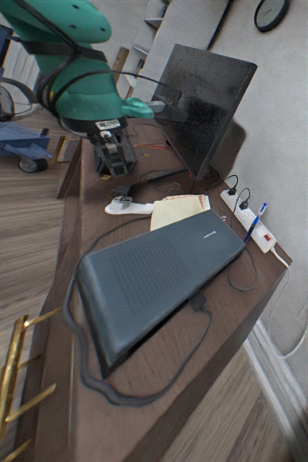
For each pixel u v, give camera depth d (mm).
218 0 1145
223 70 605
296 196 622
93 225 341
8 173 769
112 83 262
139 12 1524
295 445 447
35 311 466
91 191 408
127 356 214
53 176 856
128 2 1449
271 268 441
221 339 273
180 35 1076
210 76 650
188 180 631
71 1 185
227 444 416
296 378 500
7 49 1034
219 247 377
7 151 779
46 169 874
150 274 272
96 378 194
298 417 466
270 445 442
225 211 566
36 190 757
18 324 250
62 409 193
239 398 488
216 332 278
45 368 265
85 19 197
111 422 176
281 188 665
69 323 218
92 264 251
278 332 557
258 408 488
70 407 183
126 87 1468
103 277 243
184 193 555
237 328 309
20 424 279
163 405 198
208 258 342
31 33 201
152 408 193
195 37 1144
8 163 812
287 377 500
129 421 181
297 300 544
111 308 219
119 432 173
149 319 226
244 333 427
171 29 1028
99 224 348
